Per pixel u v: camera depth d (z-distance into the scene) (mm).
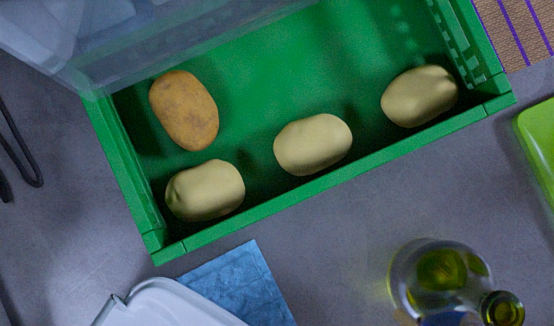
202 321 692
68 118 803
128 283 791
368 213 801
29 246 793
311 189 682
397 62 801
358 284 795
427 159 806
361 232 799
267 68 799
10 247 792
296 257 796
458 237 800
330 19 804
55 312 788
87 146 801
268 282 789
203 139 747
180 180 747
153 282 708
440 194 803
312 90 798
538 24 816
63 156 800
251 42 801
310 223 799
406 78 758
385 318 793
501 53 813
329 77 799
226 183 741
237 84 797
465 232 801
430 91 748
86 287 790
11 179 798
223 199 740
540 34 815
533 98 813
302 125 749
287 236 798
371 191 803
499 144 809
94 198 797
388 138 795
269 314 787
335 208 801
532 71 815
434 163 806
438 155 807
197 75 797
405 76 760
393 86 763
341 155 754
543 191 802
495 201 804
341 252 797
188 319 692
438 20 783
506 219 803
